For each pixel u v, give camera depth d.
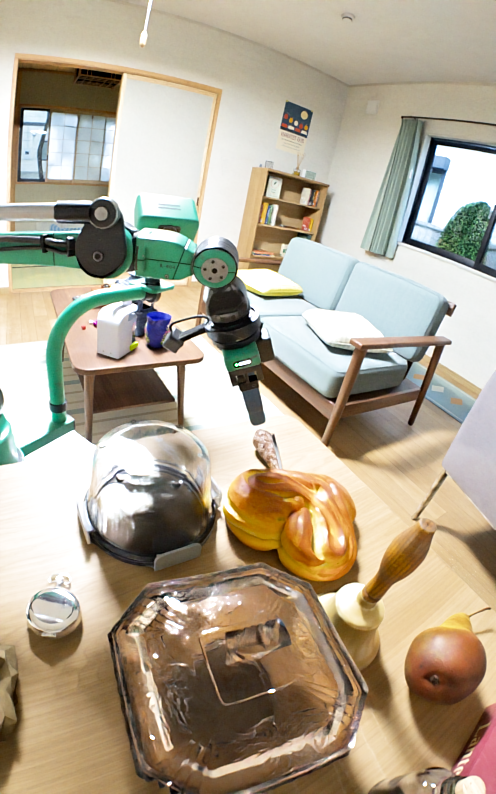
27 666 0.223
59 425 0.589
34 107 3.785
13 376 1.778
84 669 0.234
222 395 1.987
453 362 2.920
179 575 0.325
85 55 2.021
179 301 3.231
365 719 0.231
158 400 1.540
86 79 2.981
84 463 0.423
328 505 0.373
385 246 3.190
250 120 2.951
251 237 3.452
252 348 0.366
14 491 0.363
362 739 0.217
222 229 3.509
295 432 0.558
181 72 2.424
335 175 3.609
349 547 0.347
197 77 2.505
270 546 0.354
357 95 3.073
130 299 0.589
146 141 2.686
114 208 0.258
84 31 1.898
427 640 0.244
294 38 2.273
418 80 2.456
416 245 3.115
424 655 0.234
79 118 4.157
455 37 1.564
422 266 3.003
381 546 0.393
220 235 3.537
